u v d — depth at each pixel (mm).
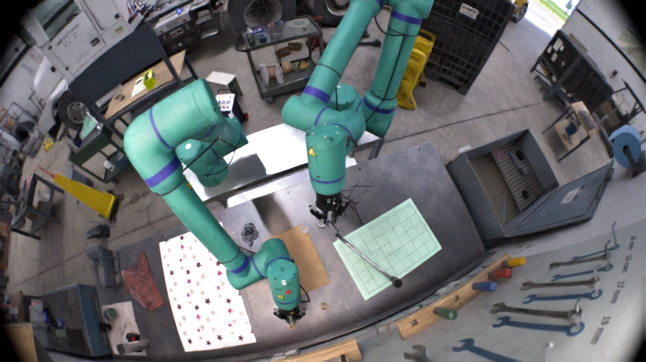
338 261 950
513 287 448
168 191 463
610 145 2612
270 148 1225
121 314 781
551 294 274
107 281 766
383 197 1059
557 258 384
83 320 632
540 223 737
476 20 1587
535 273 420
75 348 518
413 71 2016
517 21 4451
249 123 2334
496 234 995
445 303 557
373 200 1054
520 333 247
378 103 901
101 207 1674
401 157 1142
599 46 2937
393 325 692
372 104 915
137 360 685
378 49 2879
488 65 2954
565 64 1888
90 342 586
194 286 889
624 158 293
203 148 923
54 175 979
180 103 380
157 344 751
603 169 562
